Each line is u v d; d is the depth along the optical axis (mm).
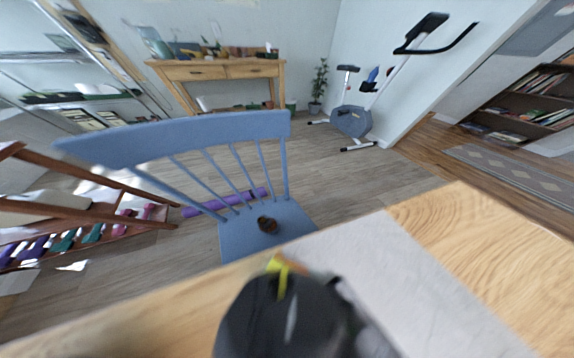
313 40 1626
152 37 1230
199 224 918
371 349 97
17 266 651
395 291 183
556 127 1360
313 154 1507
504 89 1517
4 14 943
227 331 53
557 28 1284
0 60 969
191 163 1359
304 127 1968
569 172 1378
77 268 733
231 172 1280
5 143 394
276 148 1576
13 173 1069
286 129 333
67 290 669
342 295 159
